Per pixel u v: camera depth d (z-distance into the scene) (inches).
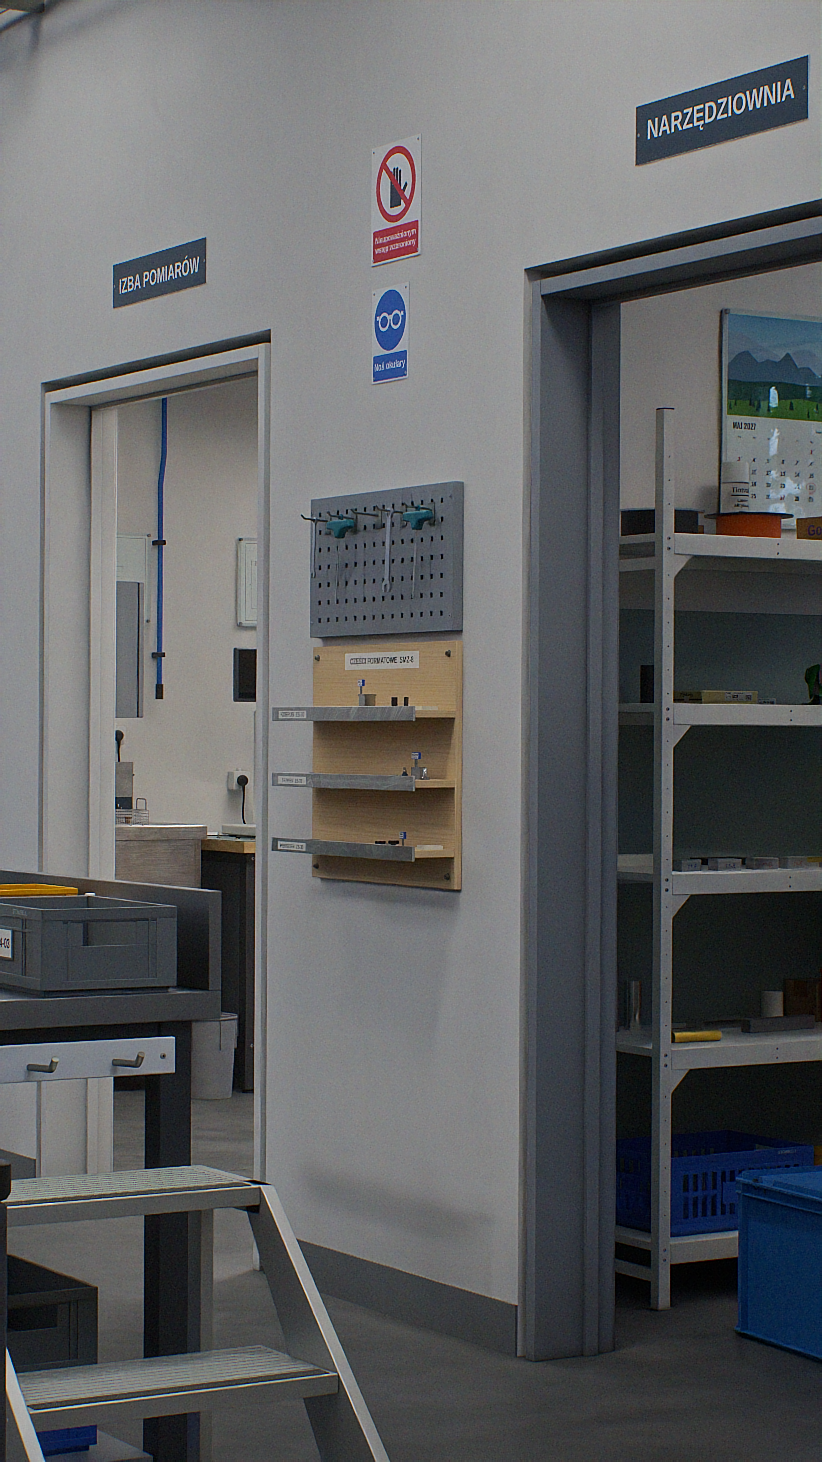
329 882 251.52
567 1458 194.69
